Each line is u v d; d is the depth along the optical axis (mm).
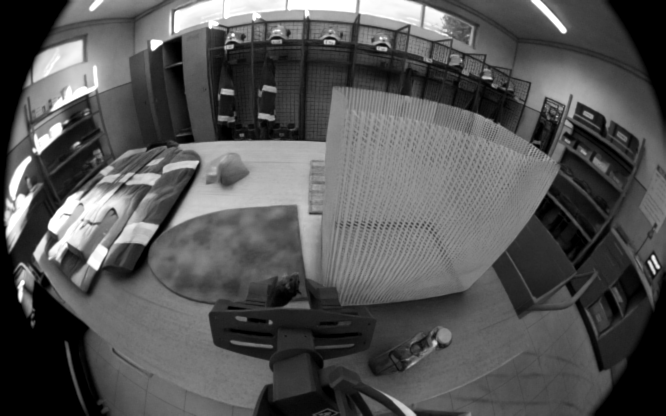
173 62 1712
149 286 254
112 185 433
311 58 2247
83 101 833
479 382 632
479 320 276
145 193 448
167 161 603
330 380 77
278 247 390
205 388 151
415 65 2326
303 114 2603
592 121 780
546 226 1613
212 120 2169
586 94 858
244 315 128
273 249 385
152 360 147
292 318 137
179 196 491
